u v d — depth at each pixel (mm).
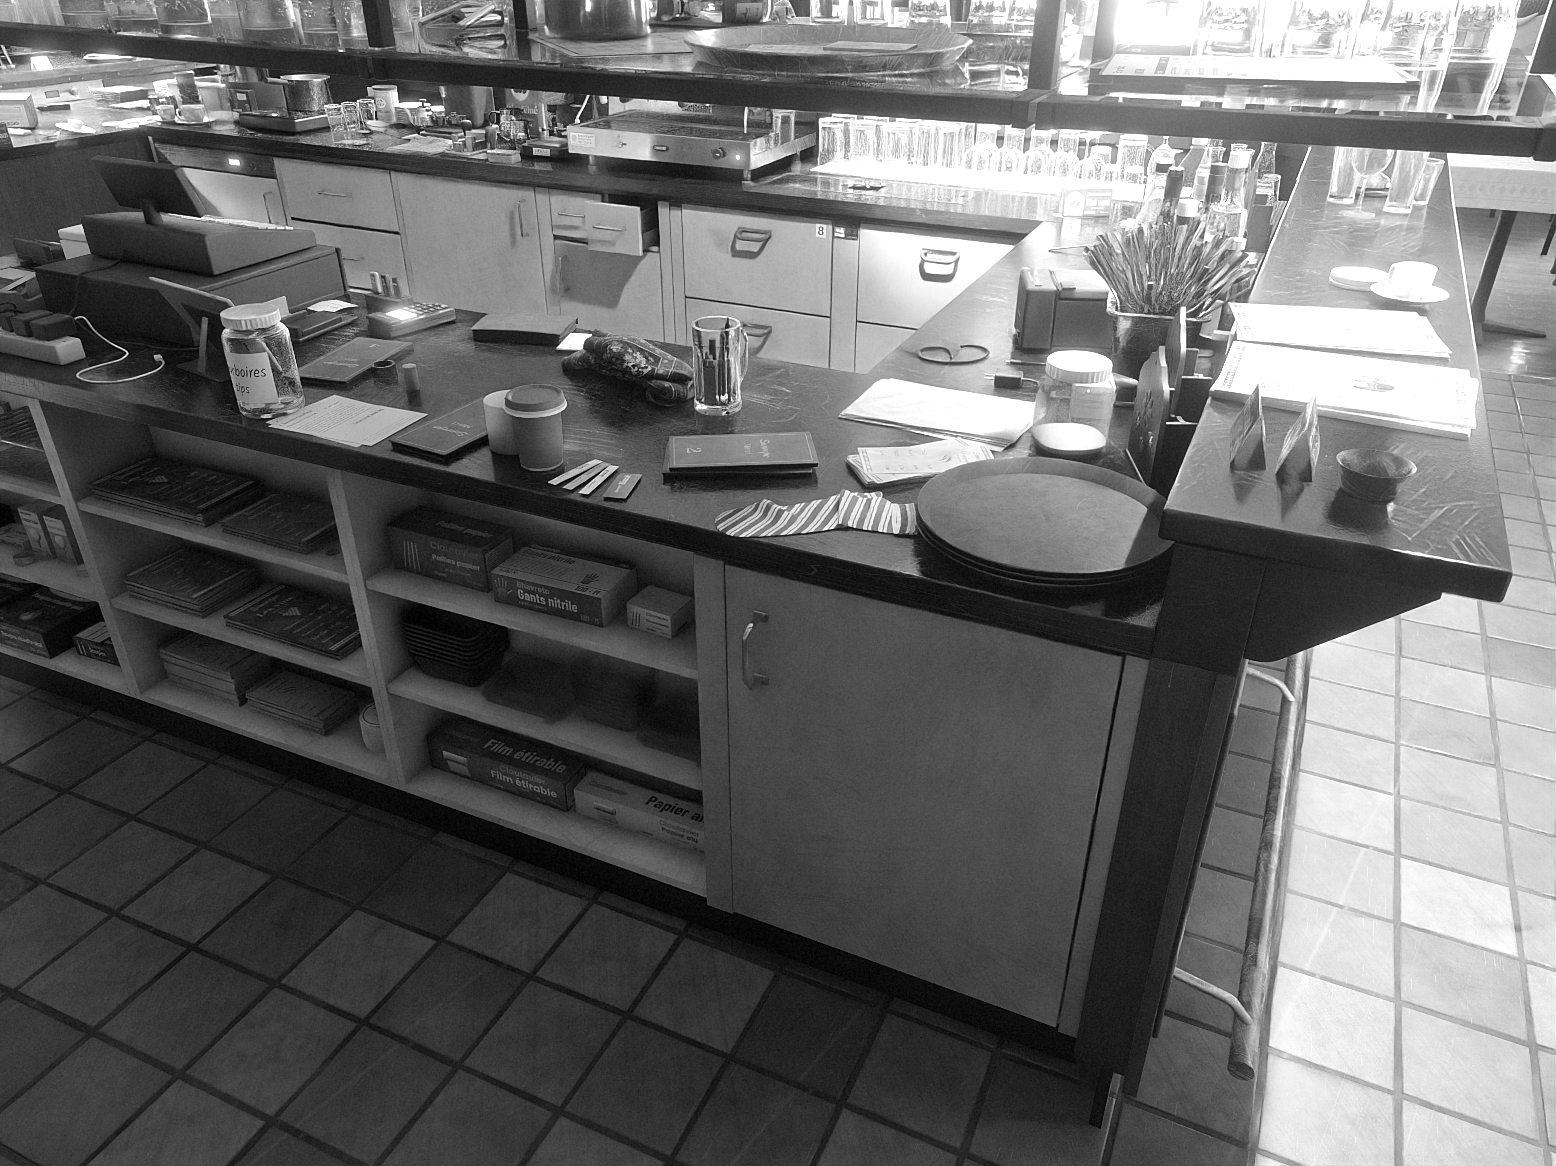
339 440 1884
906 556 1553
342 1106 1867
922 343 2328
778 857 1910
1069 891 1678
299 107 4528
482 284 4243
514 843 2326
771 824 1881
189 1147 1808
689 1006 2034
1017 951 1777
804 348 3800
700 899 2158
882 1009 2032
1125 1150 1805
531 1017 2014
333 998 2049
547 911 2226
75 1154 1800
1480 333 5216
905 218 3426
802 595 1636
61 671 2672
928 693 1622
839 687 1686
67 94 6281
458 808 2265
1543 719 2776
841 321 3704
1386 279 2078
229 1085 1901
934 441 1894
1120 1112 1863
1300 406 1573
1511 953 2155
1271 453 1457
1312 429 1408
